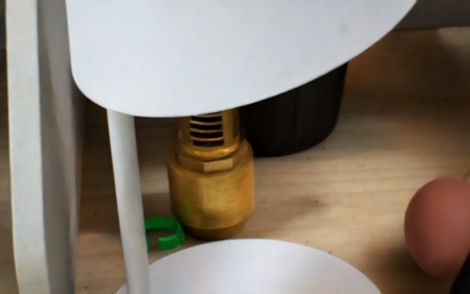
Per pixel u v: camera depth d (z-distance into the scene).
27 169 0.734
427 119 1.045
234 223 0.918
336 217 0.945
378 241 0.921
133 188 0.753
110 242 0.929
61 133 0.855
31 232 0.729
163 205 0.963
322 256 0.883
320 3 0.599
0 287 0.892
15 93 0.740
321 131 1.011
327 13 0.601
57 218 0.801
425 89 1.081
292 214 0.949
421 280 0.885
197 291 0.859
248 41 0.598
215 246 0.896
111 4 0.616
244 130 0.991
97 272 0.902
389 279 0.887
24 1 0.748
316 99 0.982
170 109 0.619
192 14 0.597
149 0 0.602
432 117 1.047
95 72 0.645
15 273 0.903
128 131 0.730
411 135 1.027
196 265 0.881
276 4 0.594
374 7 0.612
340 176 0.986
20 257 0.730
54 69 0.831
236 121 0.889
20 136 0.737
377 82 1.092
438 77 1.096
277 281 0.864
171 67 0.610
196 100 0.611
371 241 0.921
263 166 0.999
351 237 0.926
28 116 0.739
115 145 0.735
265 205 0.959
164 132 1.040
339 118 1.049
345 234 0.929
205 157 0.886
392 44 1.142
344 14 0.604
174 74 0.611
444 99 1.068
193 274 0.873
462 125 1.037
